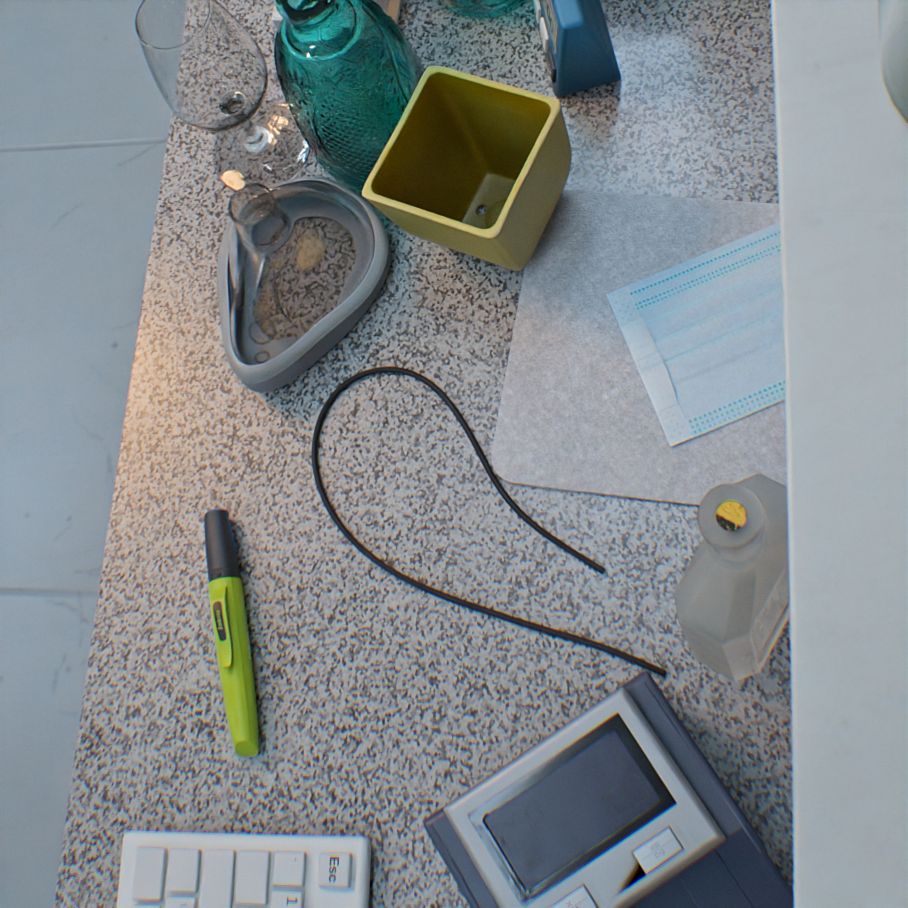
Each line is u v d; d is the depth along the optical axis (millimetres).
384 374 929
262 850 806
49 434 1987
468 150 960
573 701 818
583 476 869
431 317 939
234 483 919
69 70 2248
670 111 965
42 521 1934
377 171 893
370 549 882
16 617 1883
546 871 717
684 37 986
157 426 948
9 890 1731
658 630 825
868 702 366
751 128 947
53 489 1951
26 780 1786
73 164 2170
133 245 2087
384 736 832
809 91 444
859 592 378
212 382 953
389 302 950
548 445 882
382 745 830
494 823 729
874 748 361
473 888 729
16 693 1838
